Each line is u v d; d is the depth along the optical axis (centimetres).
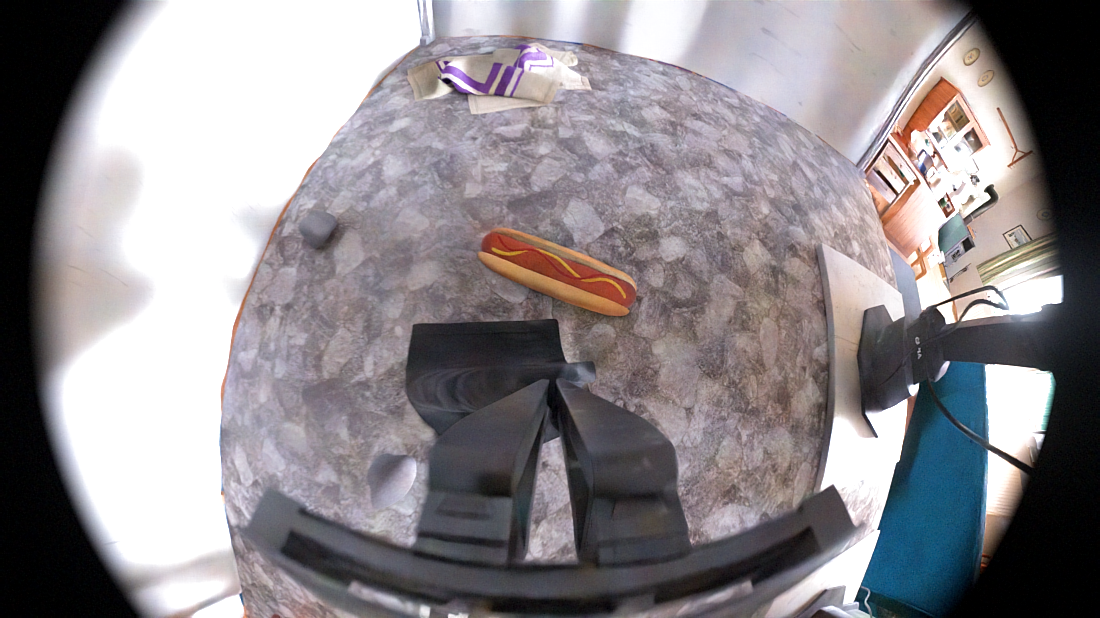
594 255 33.4
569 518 24.1
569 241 33.9
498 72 40.6
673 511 5.7
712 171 39.4
